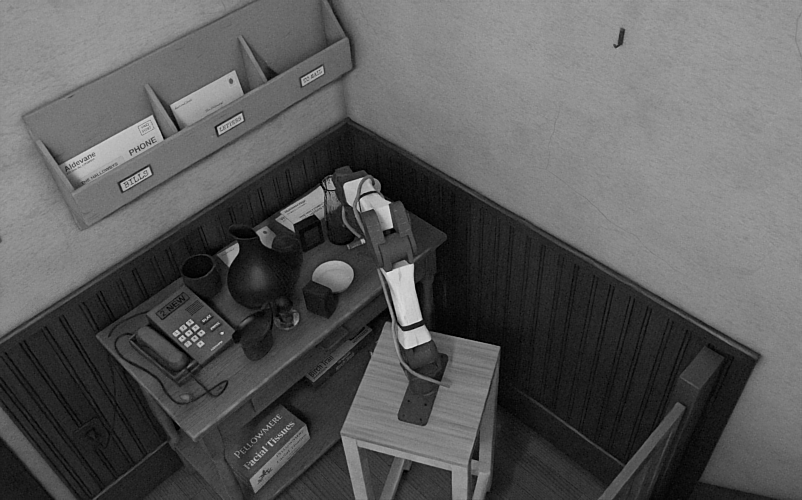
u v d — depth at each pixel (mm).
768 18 1200
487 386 1785
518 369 2380
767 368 1627
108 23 1577
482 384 1790
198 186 1977
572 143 1665
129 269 1918
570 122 1634
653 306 1748
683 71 1364
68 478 2135
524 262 2028
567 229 1842
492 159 1897
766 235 1435
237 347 1882
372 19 1925
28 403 1897
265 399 1900
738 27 1244
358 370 2464
